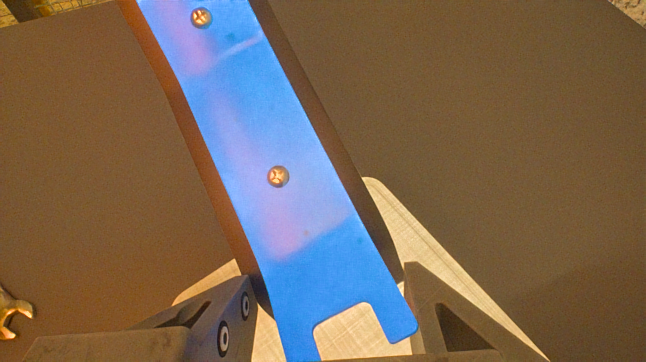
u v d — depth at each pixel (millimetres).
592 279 337
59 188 380
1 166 392
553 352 307
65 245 349
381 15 518
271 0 533
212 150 137
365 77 459
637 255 348
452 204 373
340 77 459
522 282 335
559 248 351
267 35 146
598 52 484
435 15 519
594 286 334
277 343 306
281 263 125
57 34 495
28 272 337
